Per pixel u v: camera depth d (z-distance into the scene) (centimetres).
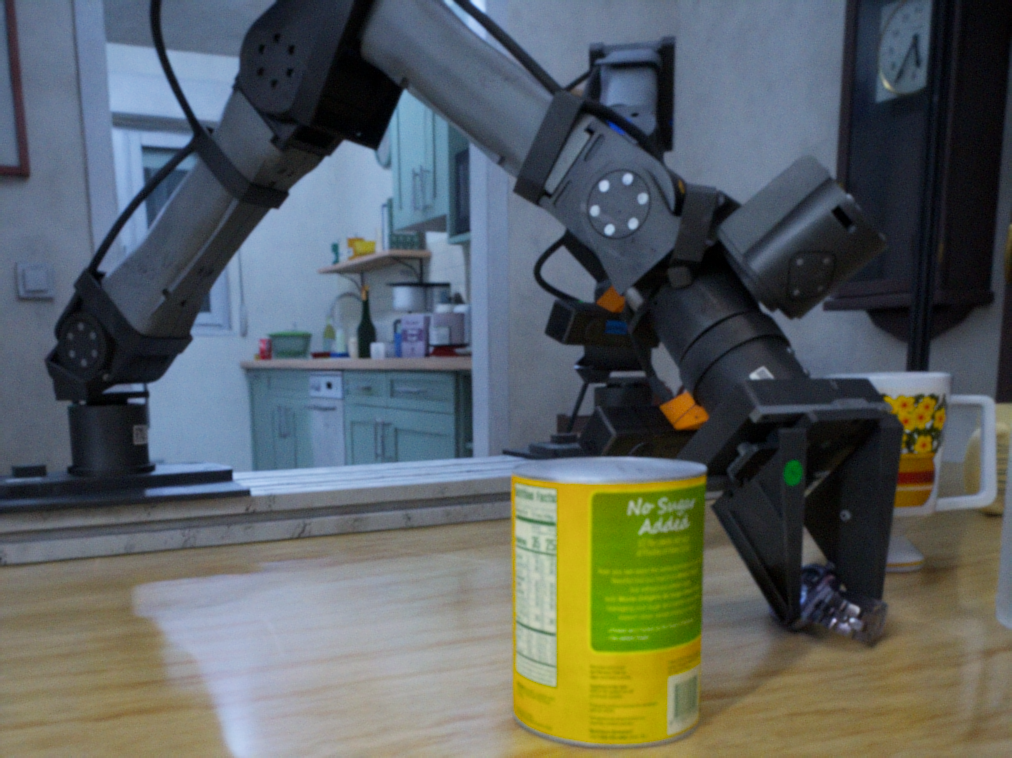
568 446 100.0
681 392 281.1
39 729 40.6
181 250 73.1
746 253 55.1
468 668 47.3
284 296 577.8
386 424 378.8
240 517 81.0
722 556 72.3
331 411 441.2
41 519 74.1
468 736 38.8
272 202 73.2
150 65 530.6
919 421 63.5
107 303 76.0
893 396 63.3
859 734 38.5
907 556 66.2
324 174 577.4
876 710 41.0
